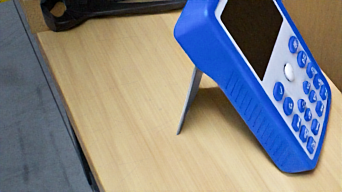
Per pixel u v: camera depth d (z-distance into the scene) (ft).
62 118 5.463
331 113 1.581
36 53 6.020
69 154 5.194
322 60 1.656
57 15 1.797
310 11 1.624
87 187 4.974
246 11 1.268
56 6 1.825
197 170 1.438
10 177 5.006
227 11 1.202
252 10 1.292
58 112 5.510
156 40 1.743
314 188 1.418
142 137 1.498
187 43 1.188
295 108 1.382
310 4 1.612
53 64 1.658
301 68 1.449
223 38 1.167
